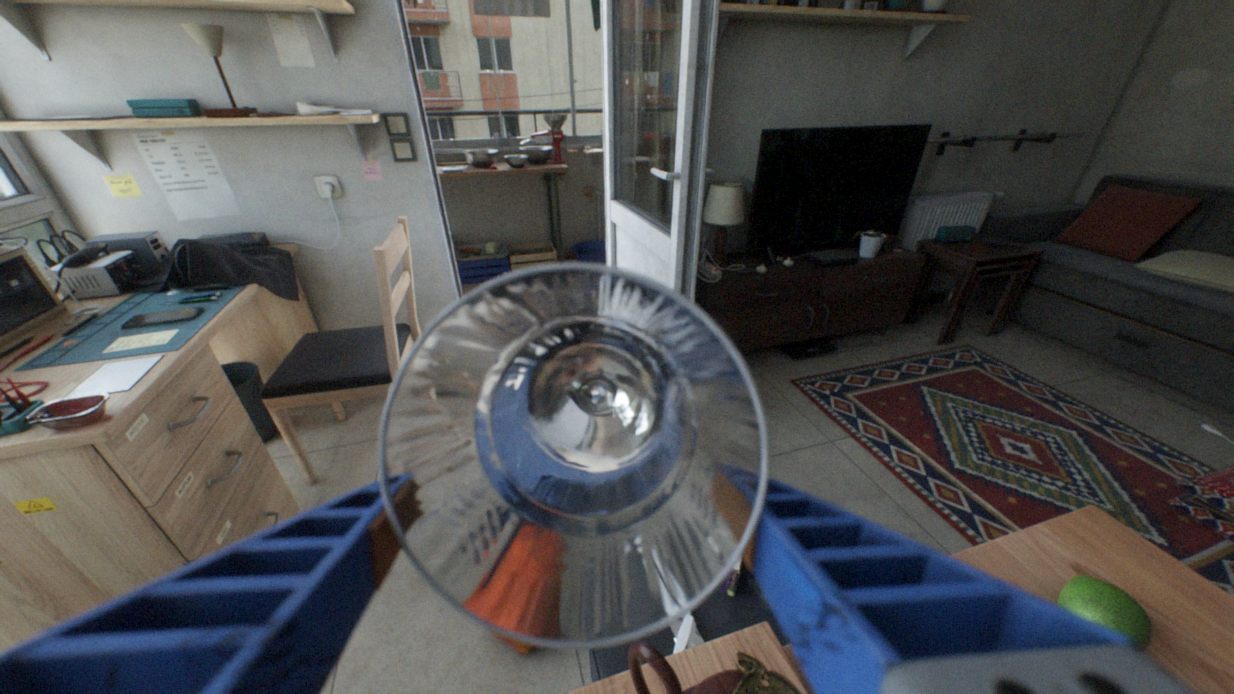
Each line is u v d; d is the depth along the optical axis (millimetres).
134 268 1407
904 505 1595
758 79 2056
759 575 99
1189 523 1518
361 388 1536
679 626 795
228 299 1310
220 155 1616
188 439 1052
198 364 1130
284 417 1528
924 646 75
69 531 898
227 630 63
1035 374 2316
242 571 83
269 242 1792
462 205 3452
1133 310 2209
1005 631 75
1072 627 68
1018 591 74
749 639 418
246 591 72
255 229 1757
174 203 1643
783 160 2089
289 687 65
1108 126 2841
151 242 1458
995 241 2517
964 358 2441
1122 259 2506
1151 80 2634
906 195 2406
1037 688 56
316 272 1896
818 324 2395
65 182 1528
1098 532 517
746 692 270
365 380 1522
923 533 1495
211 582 73
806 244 2366
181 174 1609
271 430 1899
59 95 1426
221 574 80
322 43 1552
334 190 1764
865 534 95
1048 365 2390
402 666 1156
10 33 1335
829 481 1693
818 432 1932
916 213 2574
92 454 840
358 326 2058
